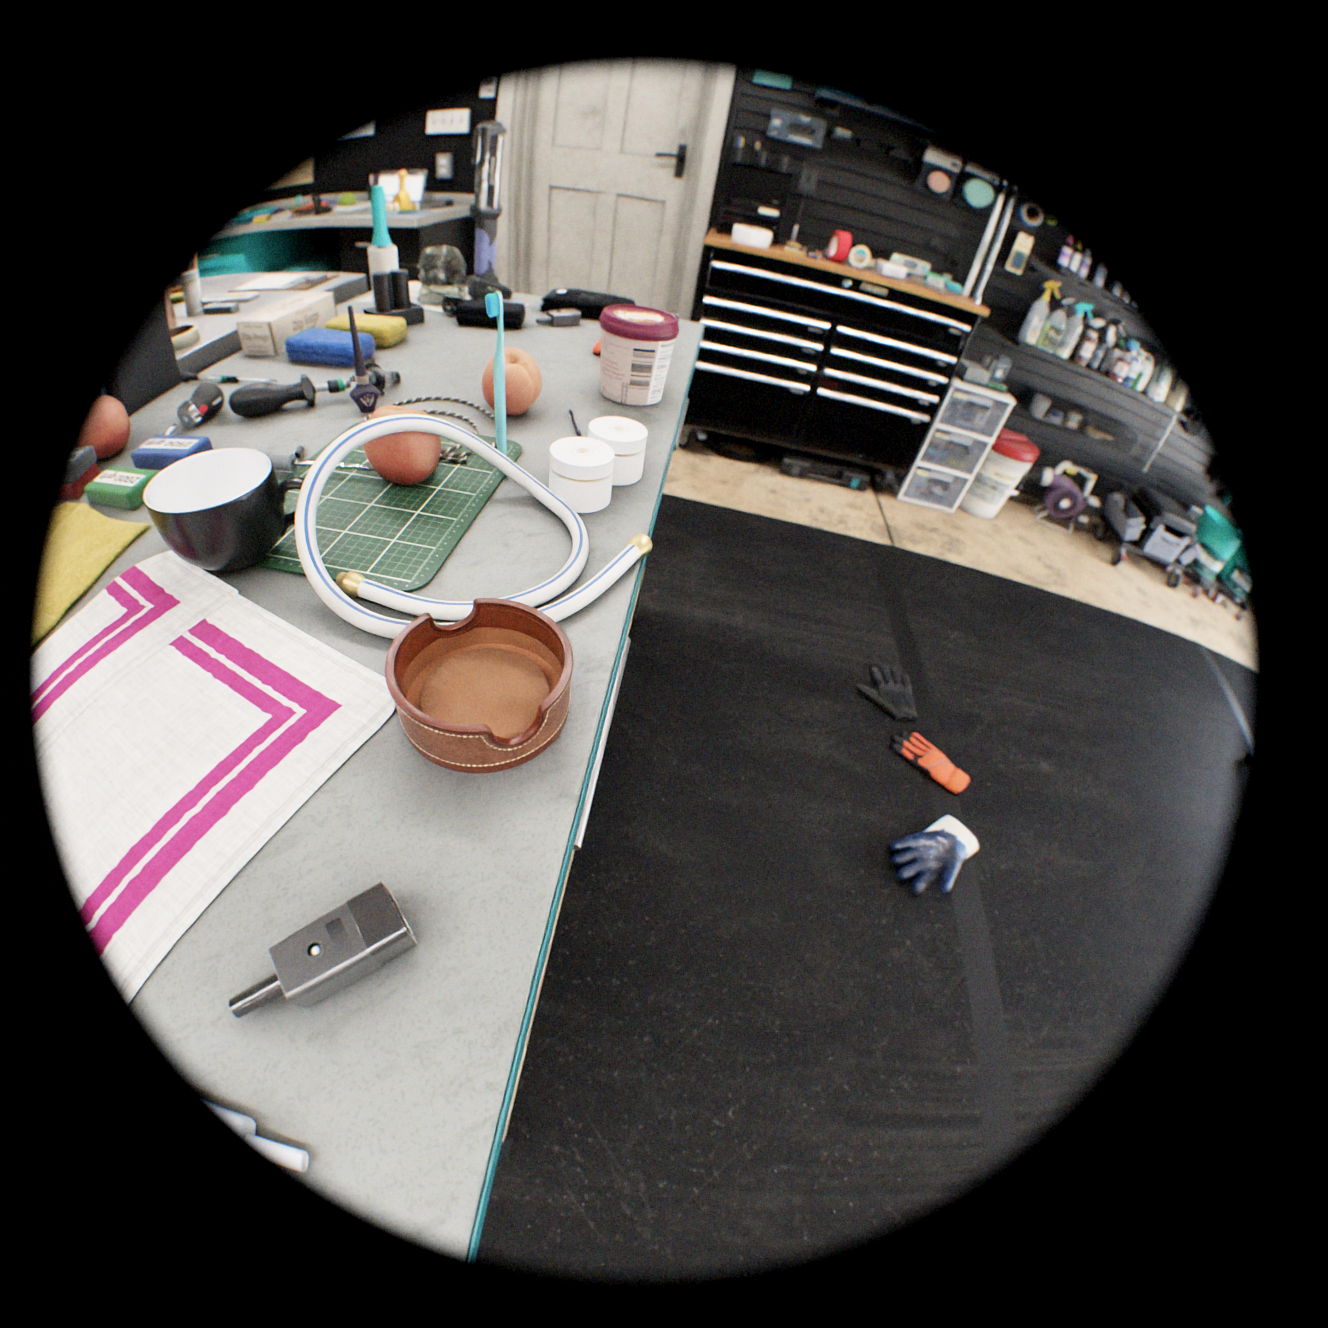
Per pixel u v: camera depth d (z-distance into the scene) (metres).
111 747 0.301
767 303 2.087
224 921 0.251
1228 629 2.439
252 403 0.598
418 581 0.443
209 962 0.237
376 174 2.191
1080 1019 1.054
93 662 0.340
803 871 1.246
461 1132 0.211
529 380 0.647
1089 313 2.003
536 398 0.680
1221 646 2.292
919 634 1.920
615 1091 0.903
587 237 2.479
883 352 2.146
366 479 0.539
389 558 0.458
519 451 0.618
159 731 0.316
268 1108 0.200
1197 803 1.545
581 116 2.074
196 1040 0.211
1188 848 1.413
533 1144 0.828
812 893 1.212
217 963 0.237
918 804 1.416
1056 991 1.100
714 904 1.167
